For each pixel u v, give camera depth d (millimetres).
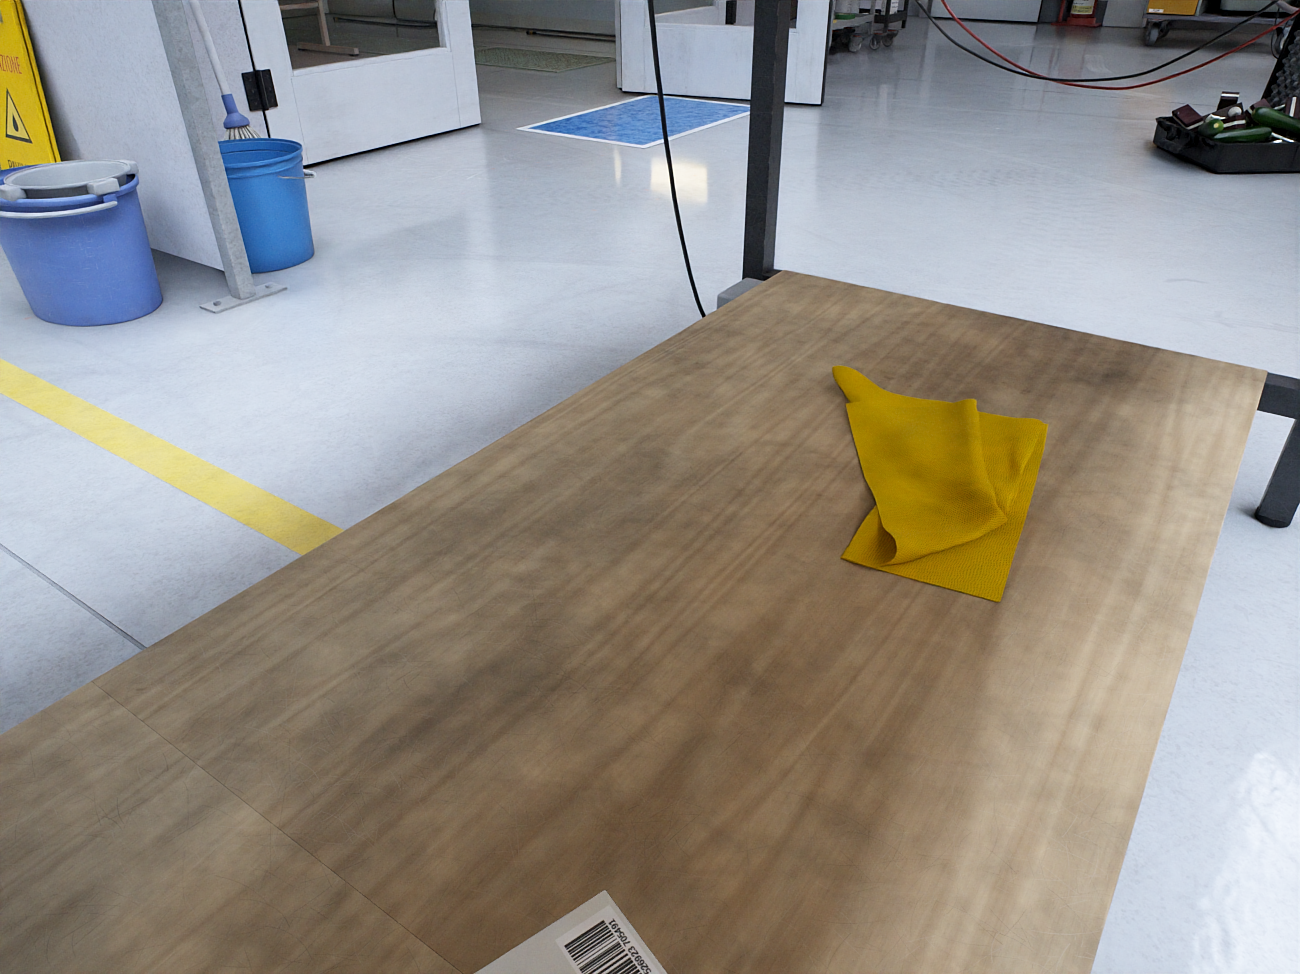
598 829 594
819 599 789
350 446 1458
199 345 1803
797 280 1461
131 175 1926
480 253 2271
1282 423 1496
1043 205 2589
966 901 549
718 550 850
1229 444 1008
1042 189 2734
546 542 863
